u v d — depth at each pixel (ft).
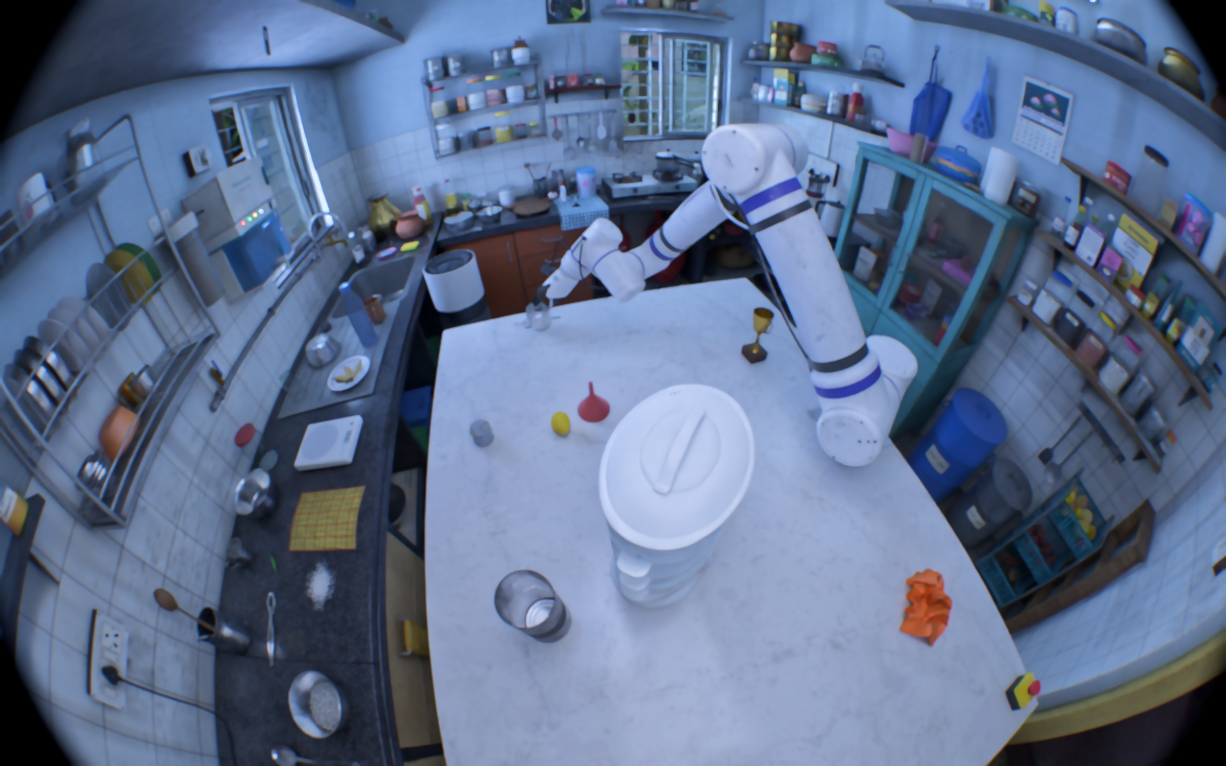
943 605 1.892
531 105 7.058
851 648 1.903
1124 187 1.193
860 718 1.525
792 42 5.670
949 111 3.593
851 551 2.426
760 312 3.743
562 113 7.372
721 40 6.894
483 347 4.295
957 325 3.937
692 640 2.101
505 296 8.332
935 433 4.842
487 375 3.948
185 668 1.014
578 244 3.566
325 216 5.488
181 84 1.226
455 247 7.164
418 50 5.312
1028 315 3.092
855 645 1.912
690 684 1.887
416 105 6.190
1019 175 2.922
